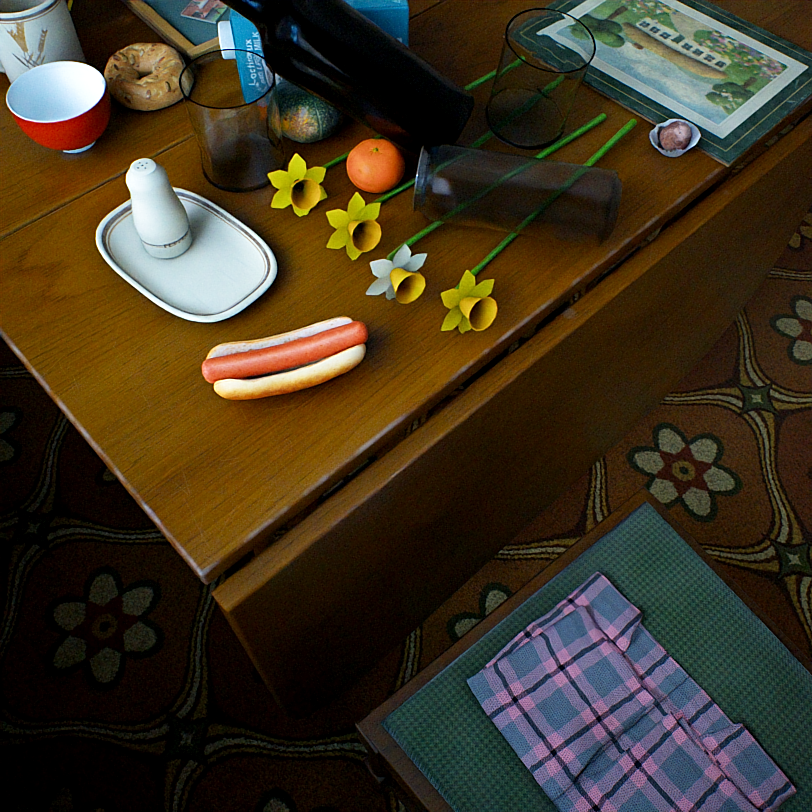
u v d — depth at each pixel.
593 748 0.728
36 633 1.255
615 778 0.718
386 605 0.848
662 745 0.734
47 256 0.689
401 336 0.647
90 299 0.664
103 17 0.877
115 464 0.582
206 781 1.145
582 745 0.727
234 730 1.181
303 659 0.758
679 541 0.861
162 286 0.665
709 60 0.837
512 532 1.075
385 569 0.755
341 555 0.638
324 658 0.811
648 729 0.749
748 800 0.715
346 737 1.178
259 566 0.565
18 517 1.359
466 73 0.830
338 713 1.196
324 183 0.740
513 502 0.957
